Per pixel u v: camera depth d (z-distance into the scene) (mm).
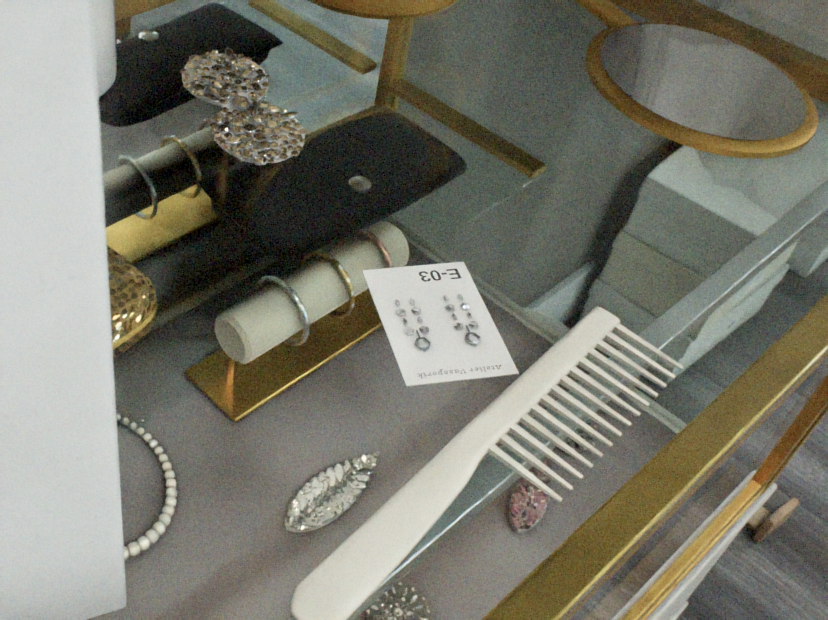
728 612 1404
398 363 411
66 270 213
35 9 169
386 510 355
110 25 525
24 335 222
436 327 428
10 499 262
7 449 248
